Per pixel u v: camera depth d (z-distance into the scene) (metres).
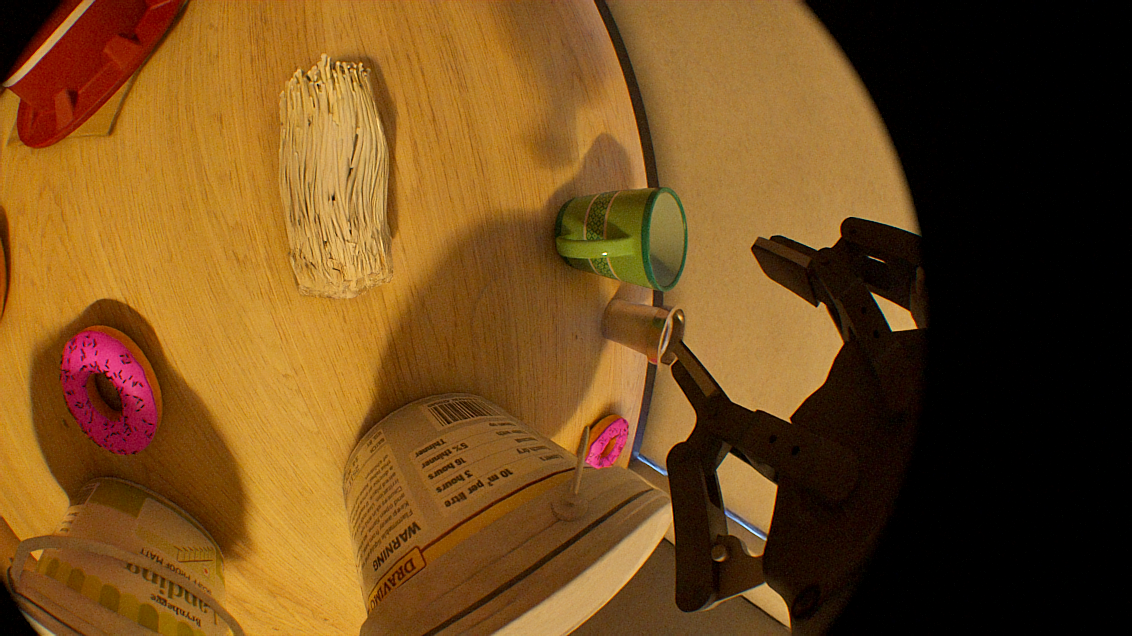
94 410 0.127
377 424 0.250
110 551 0.086
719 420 0.067
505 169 0.241
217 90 0.134
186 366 0.180
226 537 0.223
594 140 0.272
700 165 0.270
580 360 0.346
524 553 0.099
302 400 0.225
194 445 0.194
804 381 0.189
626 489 0.123
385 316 0.235
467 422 0.218
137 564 0.100
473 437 0.197
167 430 0.181
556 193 0.269
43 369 0.109
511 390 0.310
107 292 0.138
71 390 0.110
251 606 0.257
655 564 0.388
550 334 0.312
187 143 0.139
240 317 0.191
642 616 0.298
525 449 0.181
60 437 0.123
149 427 0.150
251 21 0.120
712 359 0.349
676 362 0.105
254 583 0.250
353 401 0.243
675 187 0.324
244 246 0.180
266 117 0.158
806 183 0.126
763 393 0.262
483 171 0.234
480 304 0.267
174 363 0.175
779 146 0.142
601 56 0.246
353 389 0.240
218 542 0.220
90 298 0.130
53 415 0.118
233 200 0.168
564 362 0.333
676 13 0.149
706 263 0.321
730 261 0.282
